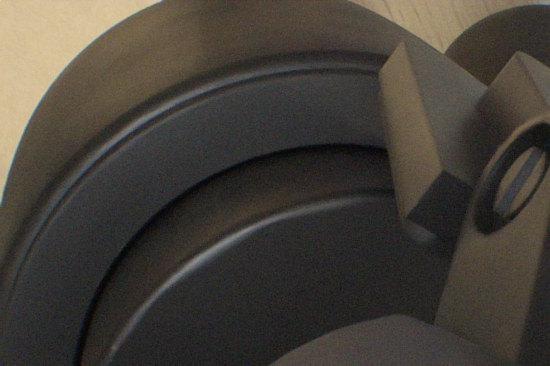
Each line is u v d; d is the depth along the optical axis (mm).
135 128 119
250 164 123
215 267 100
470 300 69
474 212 77
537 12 394
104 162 117
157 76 128
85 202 117
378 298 107
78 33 296
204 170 120
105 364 100
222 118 119
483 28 397
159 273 101
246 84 119
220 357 103
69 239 117
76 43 295
